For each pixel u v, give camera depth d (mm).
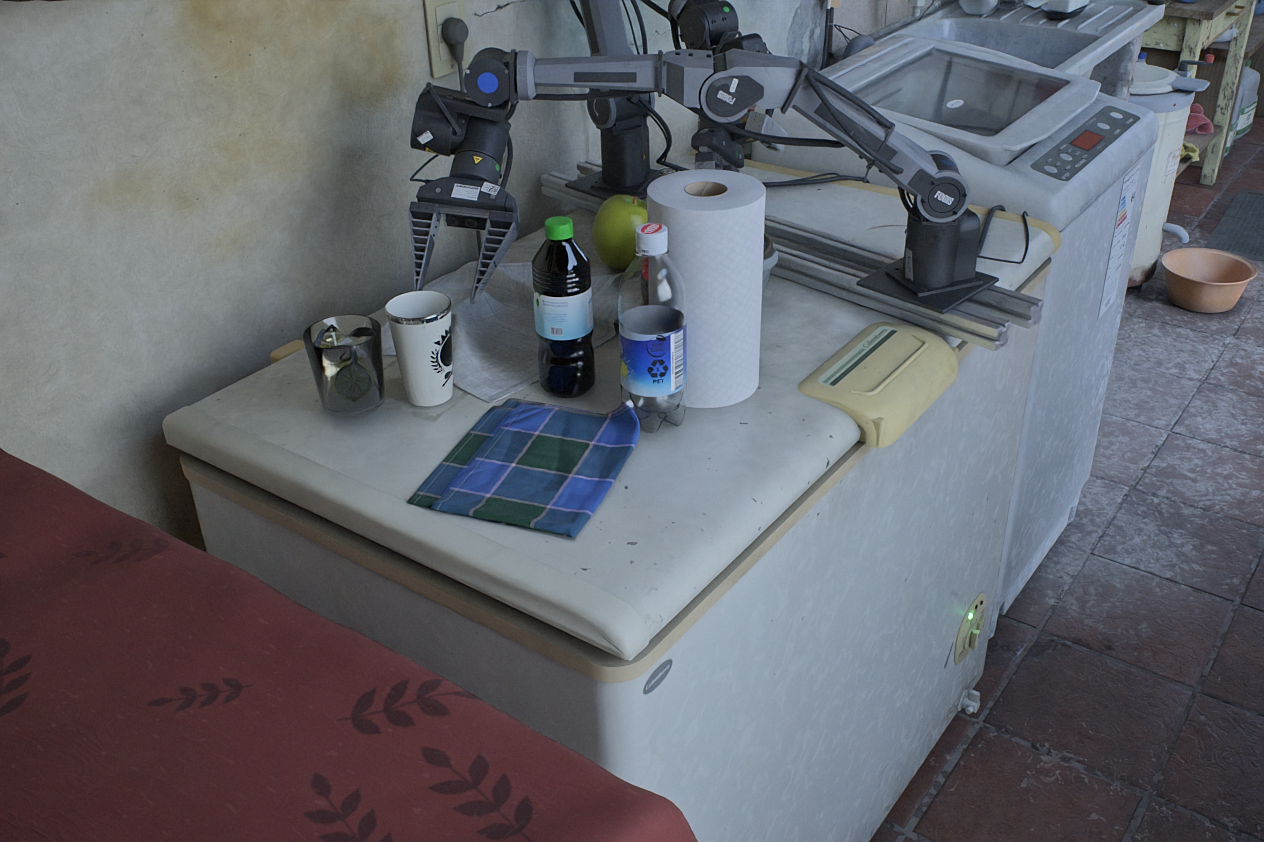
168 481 1545
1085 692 2223
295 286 1623
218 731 885
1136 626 2373
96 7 1293
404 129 1703
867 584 1536
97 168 1346
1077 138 2065
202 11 1396
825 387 1372
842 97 1412
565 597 1073
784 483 1240
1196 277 3661
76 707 910
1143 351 3336
